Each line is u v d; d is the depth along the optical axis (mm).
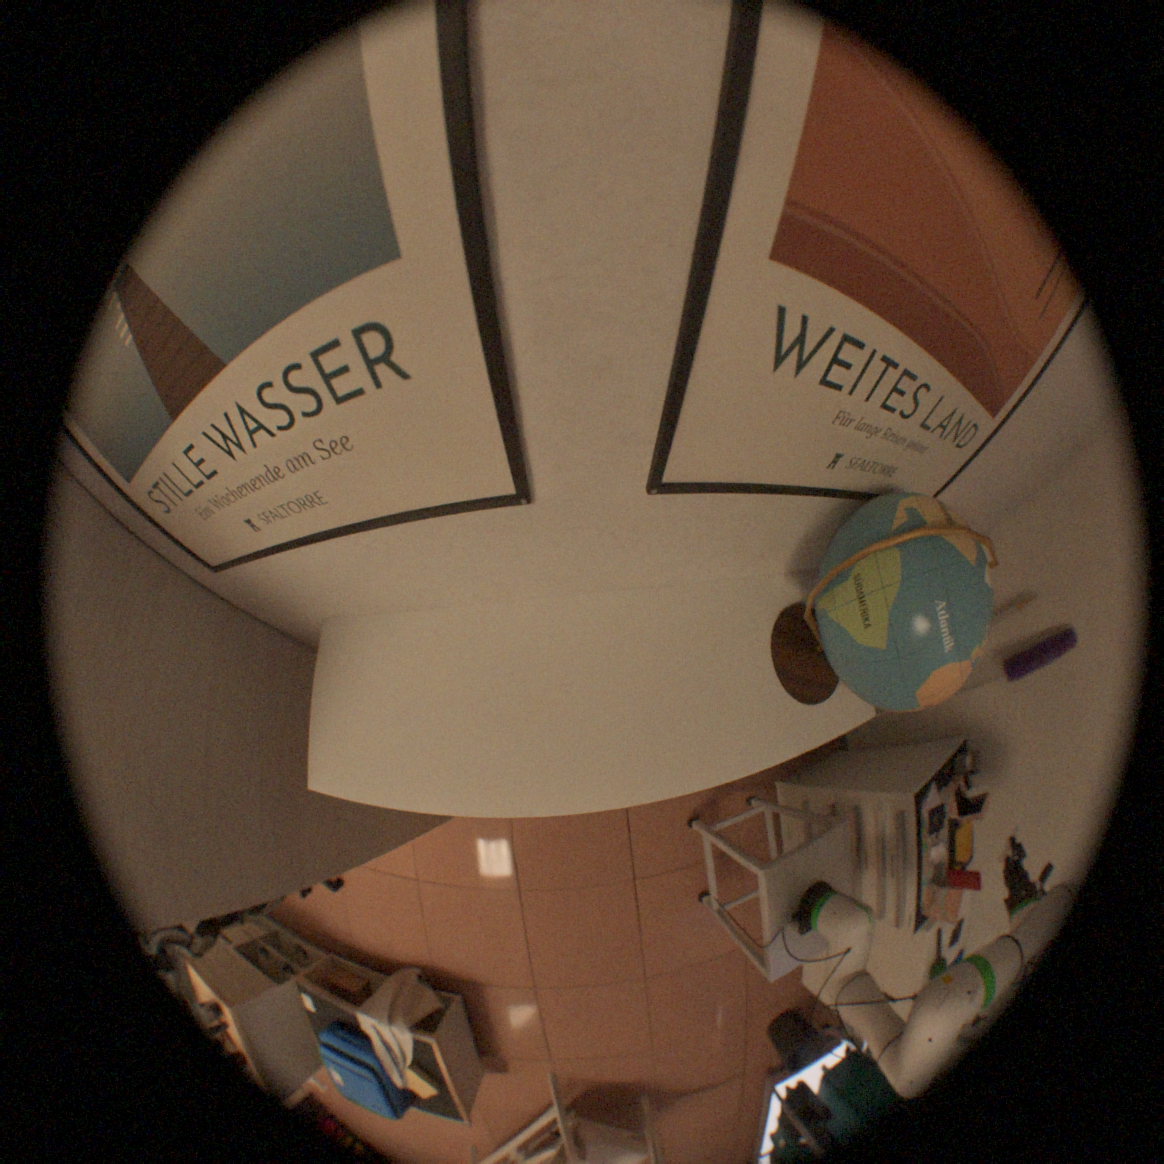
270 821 297
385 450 191
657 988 839
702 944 951
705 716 406
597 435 226
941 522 163
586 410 204
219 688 263
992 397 118
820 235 82
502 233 95
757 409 203
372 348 124
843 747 1320
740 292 125
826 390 180
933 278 66
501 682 417
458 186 65
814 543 422
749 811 1097
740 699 415
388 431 178
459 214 77
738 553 424
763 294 124
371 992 572
